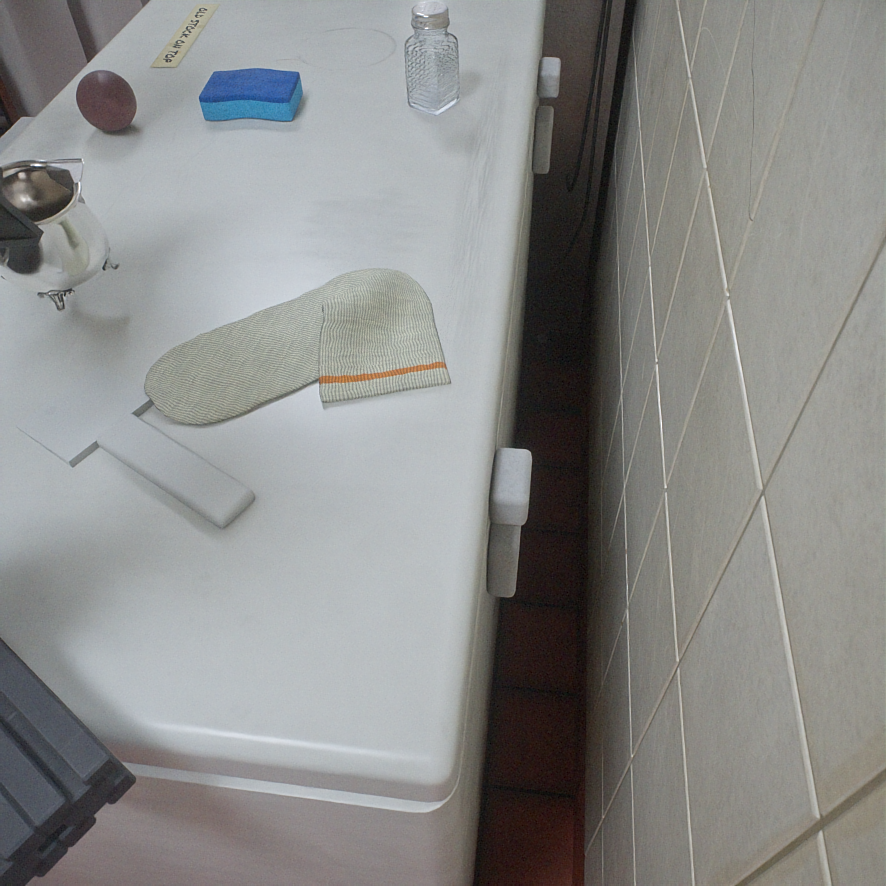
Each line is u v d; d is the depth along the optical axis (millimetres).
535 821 1148
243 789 444
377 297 587
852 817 254
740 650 391
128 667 426
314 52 948
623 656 783
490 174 751
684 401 582
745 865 357
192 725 404
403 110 843
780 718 327
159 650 432
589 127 1328
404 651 427
